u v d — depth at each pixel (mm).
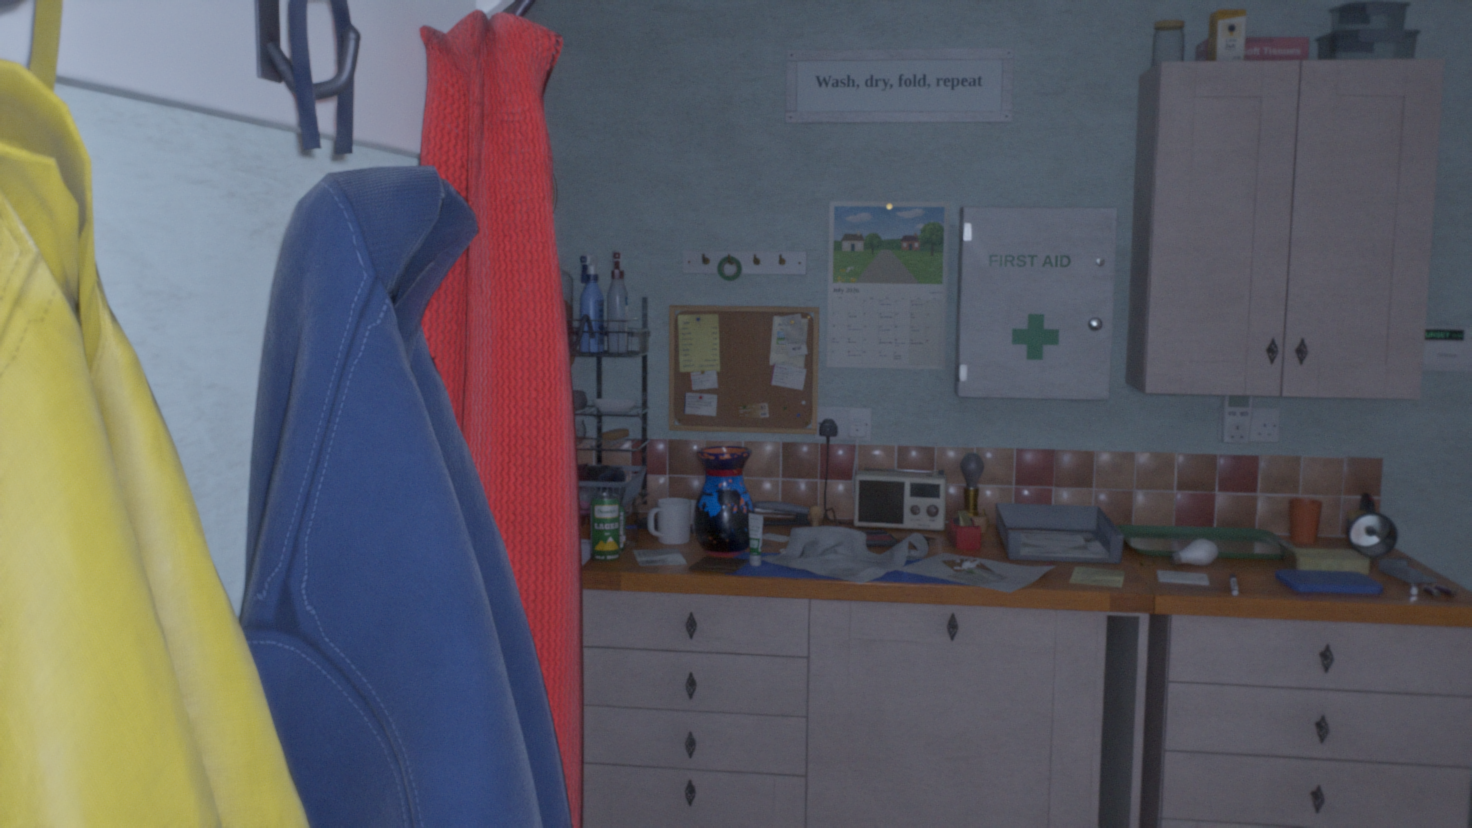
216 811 384
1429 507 3146
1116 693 2903
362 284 578
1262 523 3193
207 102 548
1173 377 2946
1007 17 3142
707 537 2871
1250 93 2856
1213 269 2916
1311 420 3158
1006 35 3147
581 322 3136
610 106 3289
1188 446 3203
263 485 606
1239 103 2869
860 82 3195
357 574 574
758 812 2802
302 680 573
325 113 661
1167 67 2872
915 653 2718
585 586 2761
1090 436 3230
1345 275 2882
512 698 587
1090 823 2724
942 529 3176
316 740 581
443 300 789
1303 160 2858
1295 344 2904
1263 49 2956
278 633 561
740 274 3248
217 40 554
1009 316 3074
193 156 570
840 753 2756
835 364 3285
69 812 336
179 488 417
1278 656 2618
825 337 3286
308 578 567
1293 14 3059
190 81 534
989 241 3060
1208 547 2831
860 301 3260
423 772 562
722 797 2801
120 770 351
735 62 3237
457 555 576
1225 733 2649
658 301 3330
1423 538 3156
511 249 795
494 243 794
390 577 573
